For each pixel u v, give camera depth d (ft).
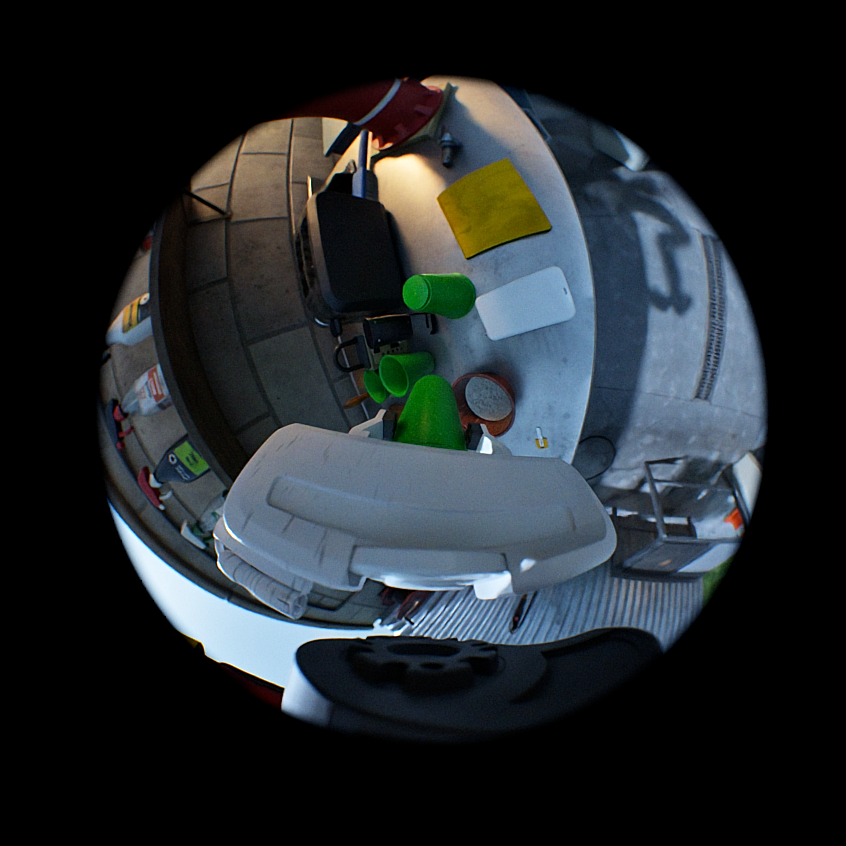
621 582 1.266
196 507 0.474
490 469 0.268
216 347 0.647
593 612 1.095
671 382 1.262
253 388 0.972
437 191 0.492
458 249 0.673
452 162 0.327
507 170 0.263
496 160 0.245
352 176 0.525
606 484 2.927
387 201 0.644
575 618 1.205
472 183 0.381
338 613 1.509
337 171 0.532
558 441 0.865
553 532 0.175
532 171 0.221
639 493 2.251
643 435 1.977
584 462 3.207
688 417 1.068
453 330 0.967
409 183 0.504
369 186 0.568
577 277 0.442
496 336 0.736
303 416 1.378
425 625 2.009
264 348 0.996
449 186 0.435
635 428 2.087
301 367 1.302
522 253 0.524
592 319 0.491
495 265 0.628
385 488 0.209
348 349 1.528
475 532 0.179
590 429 2.849
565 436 0.822
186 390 0.340
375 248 0.728
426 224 0.659
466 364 1.033
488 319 0.716
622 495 2.640
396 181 0.515
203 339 0.536
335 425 1.661
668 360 1.201
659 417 1.620
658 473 1.792
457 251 0.683
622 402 2.163
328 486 0.190
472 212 0.495
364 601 1.982
